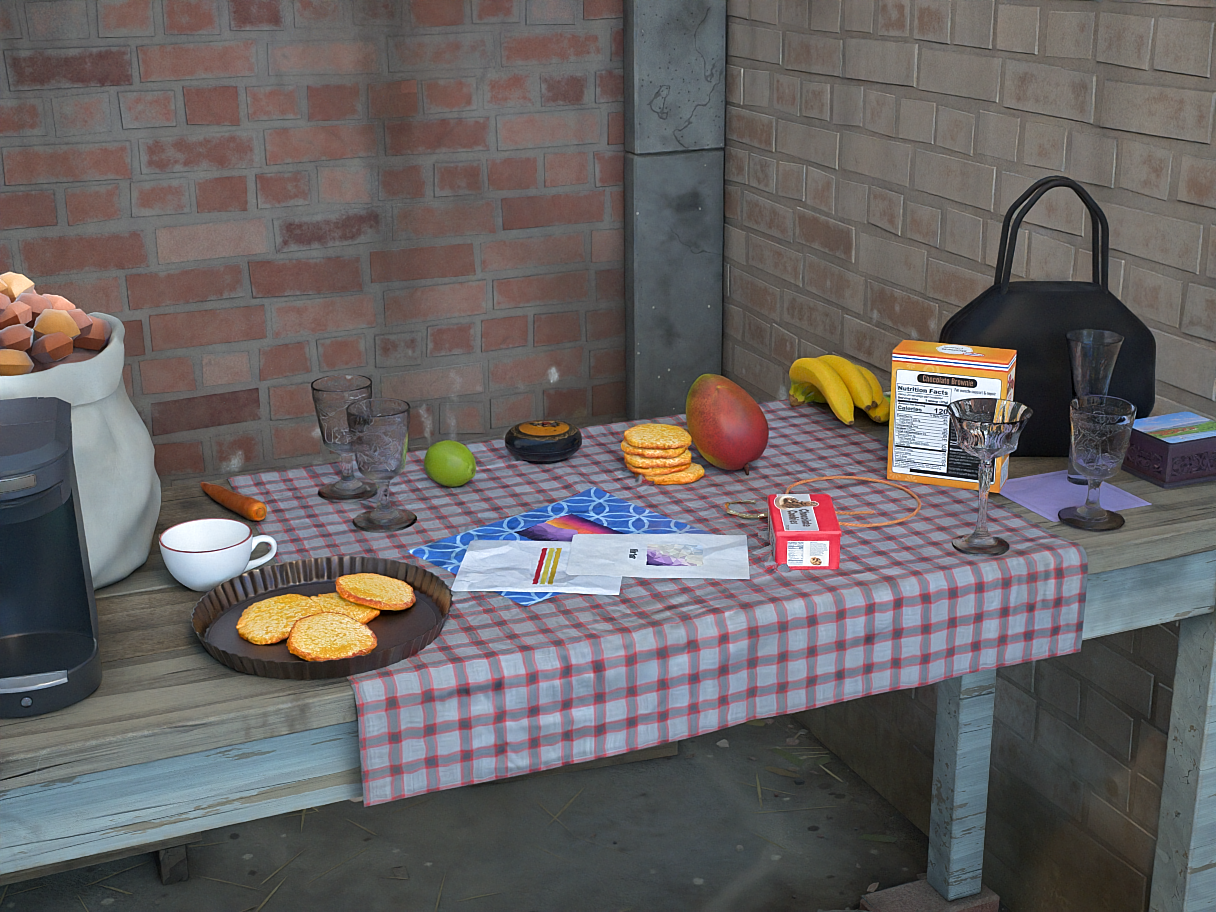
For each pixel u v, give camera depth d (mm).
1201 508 2101
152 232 3247
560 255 3601
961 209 2823
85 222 3190
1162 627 2485
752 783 3410
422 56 3352
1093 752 2684
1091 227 2510
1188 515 2078
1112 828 2664
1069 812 2766
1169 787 2288
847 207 3169
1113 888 2678
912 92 2912
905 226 2992
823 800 3343
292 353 3428
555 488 2194
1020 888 2929
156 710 1609
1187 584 2124
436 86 3381
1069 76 2508
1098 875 2711
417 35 3336
